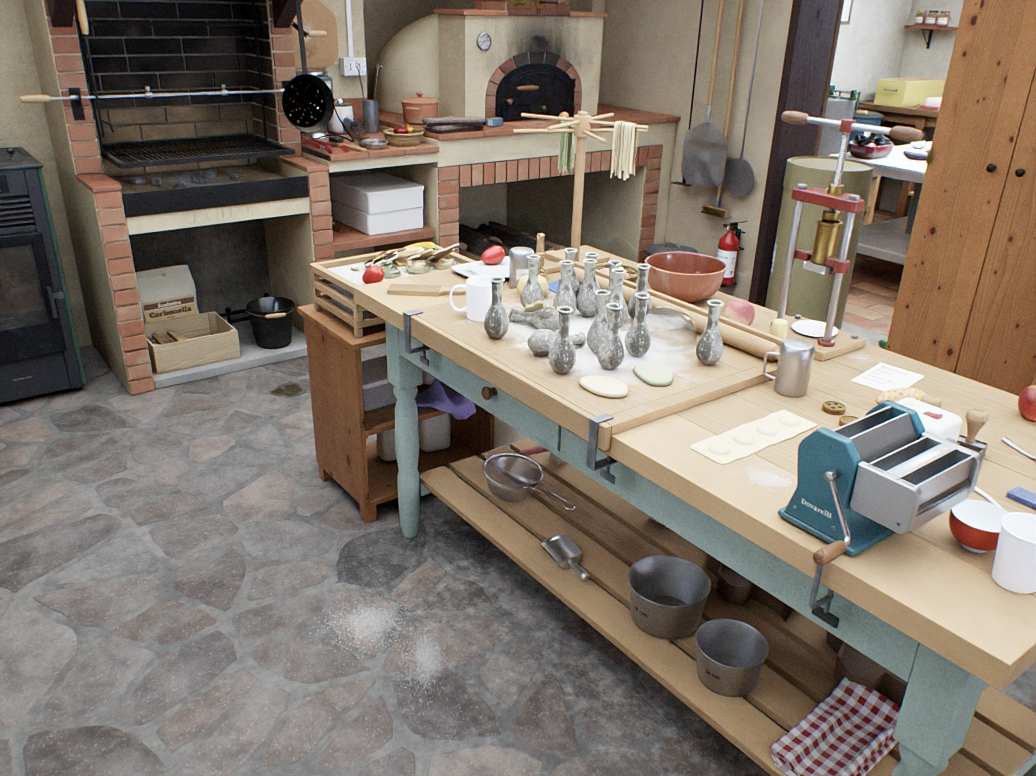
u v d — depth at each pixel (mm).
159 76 3680
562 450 1847
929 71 6565
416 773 1863
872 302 4907
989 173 3132
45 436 3194
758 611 2091
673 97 4826
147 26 3582
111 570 2476
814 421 1677
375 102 4219
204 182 3656
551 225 5630
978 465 1250
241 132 3969
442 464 2928
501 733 1971
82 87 3261
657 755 1925
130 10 3525
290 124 3790
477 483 2595
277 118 3762
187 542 2610
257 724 1973
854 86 6486
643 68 4956
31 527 2660
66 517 2715
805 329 2066
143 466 3018
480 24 4138
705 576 2031
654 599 2111
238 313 4185
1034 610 1166
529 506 2486
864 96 6607
